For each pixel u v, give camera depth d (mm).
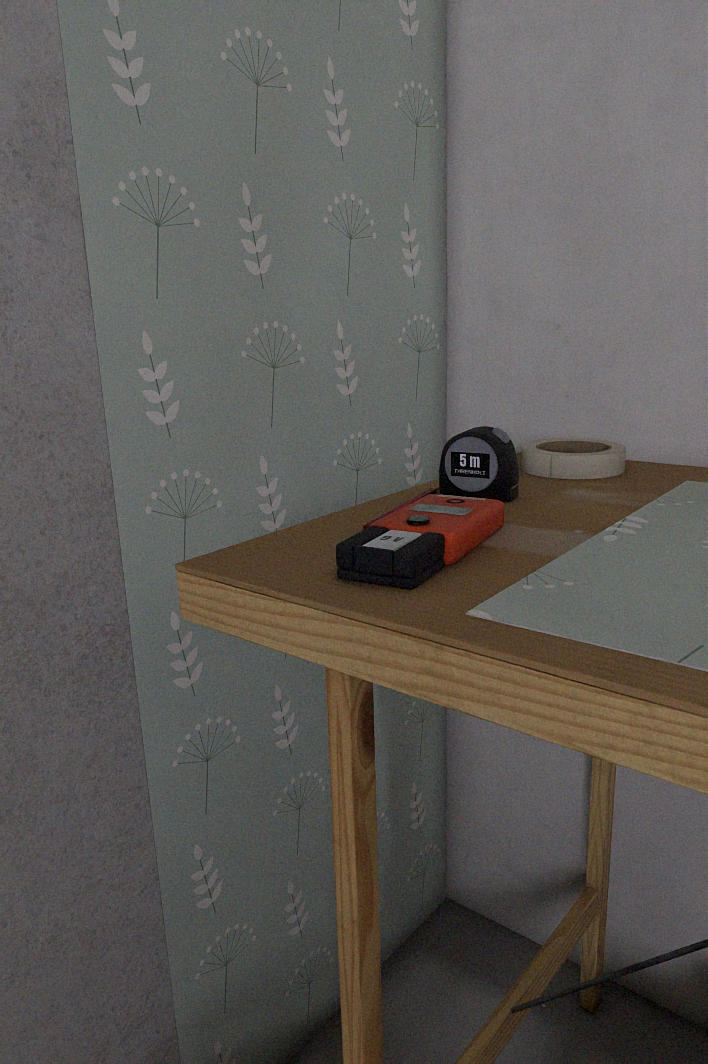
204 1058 909
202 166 725
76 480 674
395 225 952
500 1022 855
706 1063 1018
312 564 591
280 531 682
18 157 597
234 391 795
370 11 864
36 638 668
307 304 856
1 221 594
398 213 953
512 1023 876
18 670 659
